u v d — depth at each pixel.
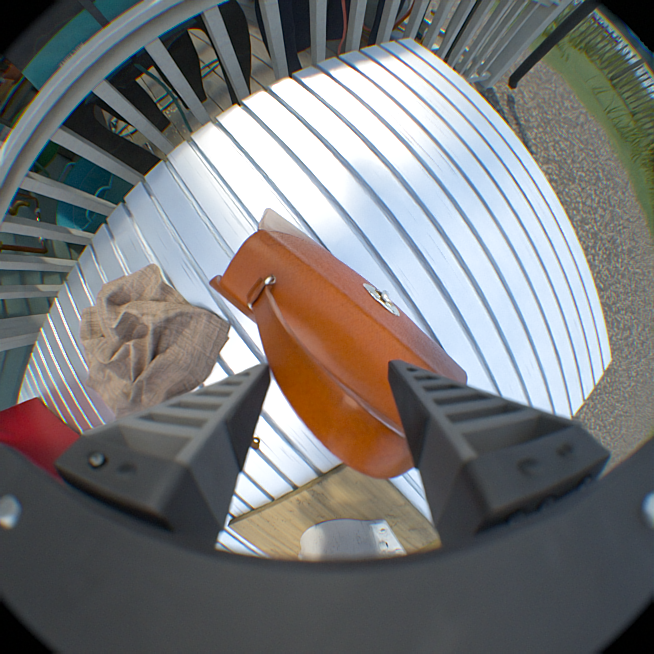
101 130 0.336
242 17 0.267
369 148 0.327
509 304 0.344
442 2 0.274
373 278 0.337
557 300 0.350
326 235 0.330
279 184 0.320
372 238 0.331
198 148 0.320
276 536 0.363
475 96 0.300
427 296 0.340
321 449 0.362
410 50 0.290
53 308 0.328
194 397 0.068
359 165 0.319
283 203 0.335
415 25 0.387
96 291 0.329
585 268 0.339
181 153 0.309
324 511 0.357
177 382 0.342
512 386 0.359
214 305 0.336
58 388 0.351
